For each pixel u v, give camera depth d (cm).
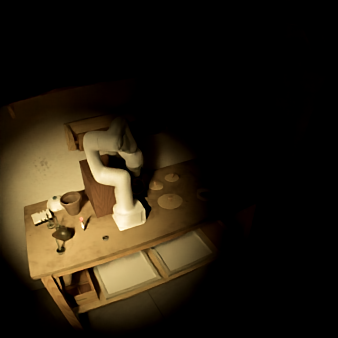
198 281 180.3
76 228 123.6
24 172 130.6
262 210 165.0
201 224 136.2
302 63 104.3
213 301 164.1
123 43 123.7
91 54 119.2
